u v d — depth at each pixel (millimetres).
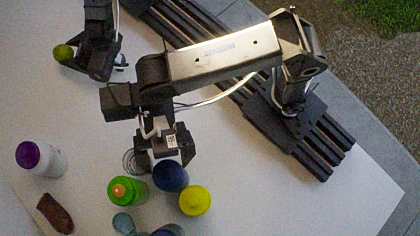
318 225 819
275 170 864
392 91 1719
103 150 873
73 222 811
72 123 893
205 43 460
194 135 889
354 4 1890
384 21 1861
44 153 725
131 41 971
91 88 925
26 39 977
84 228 808
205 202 621
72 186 841
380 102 1698
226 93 626
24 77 935
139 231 811
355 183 853
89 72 748
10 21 1001
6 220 663
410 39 1830
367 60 1773
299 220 824
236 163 868
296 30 478
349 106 1675
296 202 838
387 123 1662
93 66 734
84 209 823
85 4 662
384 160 1589
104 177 851
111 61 774
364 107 1681
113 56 790
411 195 1530
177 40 928
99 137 883
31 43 972
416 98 1710
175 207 832
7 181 832
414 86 1732
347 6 1882
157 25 942
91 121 896
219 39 457
